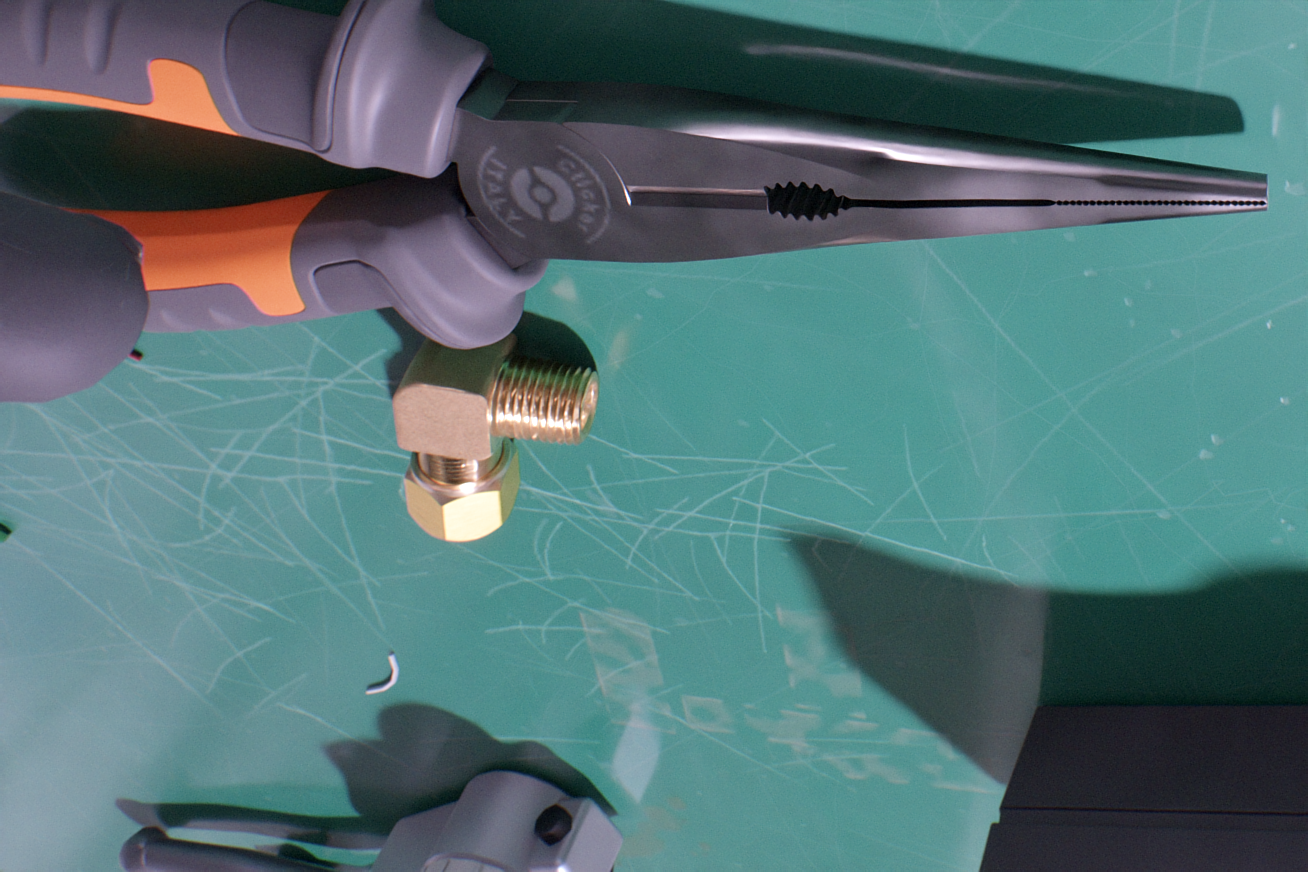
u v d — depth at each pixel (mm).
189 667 348
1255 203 197
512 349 256
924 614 275
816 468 261
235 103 214
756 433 259
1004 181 200
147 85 215
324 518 303
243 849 380
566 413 249
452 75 209
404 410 249
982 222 204
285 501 303
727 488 269
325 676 336
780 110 208
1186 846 245
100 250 145
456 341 230
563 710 321
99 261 145
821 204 210
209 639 339
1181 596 257
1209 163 208
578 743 327
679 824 336
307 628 327
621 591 293
